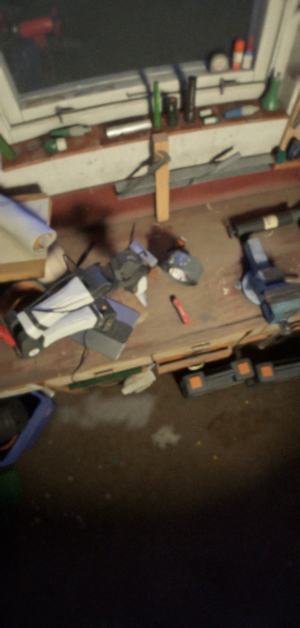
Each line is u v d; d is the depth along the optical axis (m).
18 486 1.668
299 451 1.750
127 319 1.112
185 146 1.008
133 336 1.102
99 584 1.522
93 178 1.042
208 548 1.584
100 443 1.786
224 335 1.102
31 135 0.911
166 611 1.467
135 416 1.836
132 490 1.697
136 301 1.148
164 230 1.252
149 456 1.759
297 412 1.827
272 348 1.965
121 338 1.078
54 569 1.547
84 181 1.044
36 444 1.786
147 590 1.510
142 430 1.809
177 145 0.996
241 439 1.782
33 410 1.783
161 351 1.092
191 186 1.172
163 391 1.884
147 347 1.087
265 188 1.290
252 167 1.124
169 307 1.138
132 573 1.543
